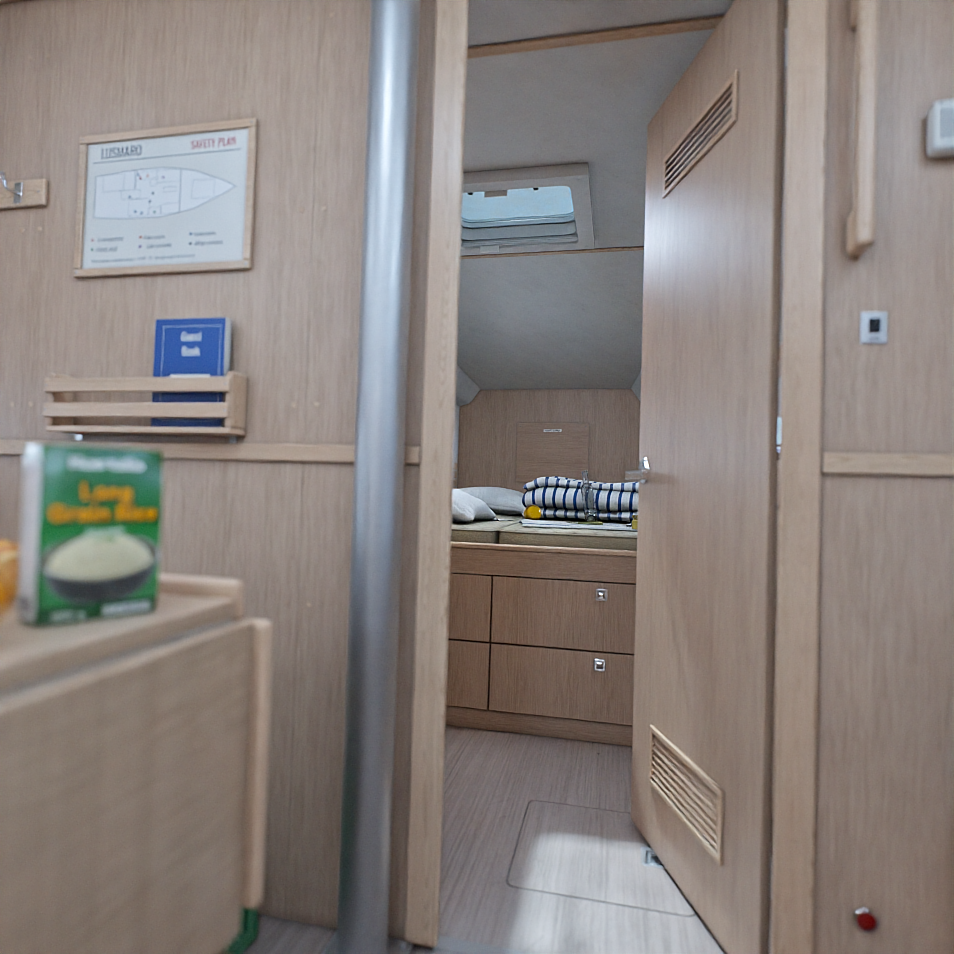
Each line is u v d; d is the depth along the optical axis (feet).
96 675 1.720
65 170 4.673
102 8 4.650
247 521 4.250
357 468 3.721
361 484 3.690
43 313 4.672
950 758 3.314
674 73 5.208
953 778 3.308
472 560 7.491
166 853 1.997
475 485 14.236
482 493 11.207
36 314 4.686
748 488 3.798
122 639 1.895
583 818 5.478
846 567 3.452
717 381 4.209
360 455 3.705
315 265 4.205
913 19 3.472
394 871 3.947
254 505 4.243
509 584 7.386
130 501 2.112
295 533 4.171
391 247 3.712
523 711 7.300
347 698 3.700
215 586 2.485
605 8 4.533
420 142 4.073
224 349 4.188
